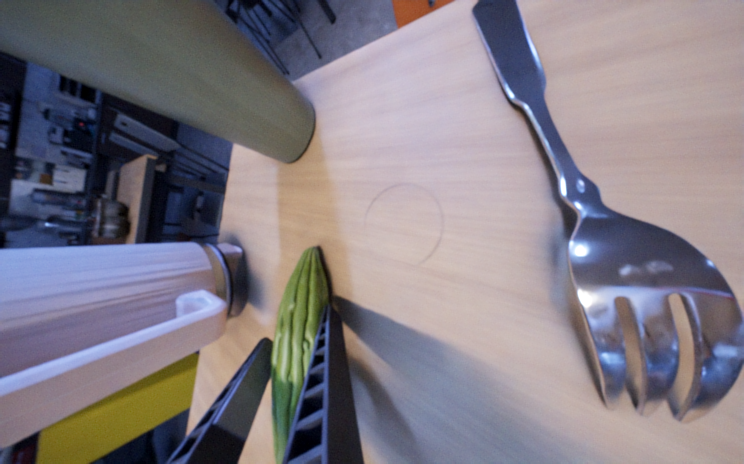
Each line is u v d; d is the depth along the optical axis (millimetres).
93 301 109
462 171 90
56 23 63
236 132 120
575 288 51
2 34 62
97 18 66
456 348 85
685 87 57
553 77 74
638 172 61
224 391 85
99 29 68
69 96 2765
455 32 97
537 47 78
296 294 110
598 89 67
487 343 79
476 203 85
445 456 85
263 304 177
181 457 63
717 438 50
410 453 93
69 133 2863
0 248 2738
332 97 145
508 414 74
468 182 88
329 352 77
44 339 95
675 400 54
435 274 93
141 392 1155
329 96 147
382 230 112
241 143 133
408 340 98
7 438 69
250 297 191
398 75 114
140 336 99
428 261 95
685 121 57
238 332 199
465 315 85
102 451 1054
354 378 115
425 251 97
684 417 50
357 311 117
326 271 135
